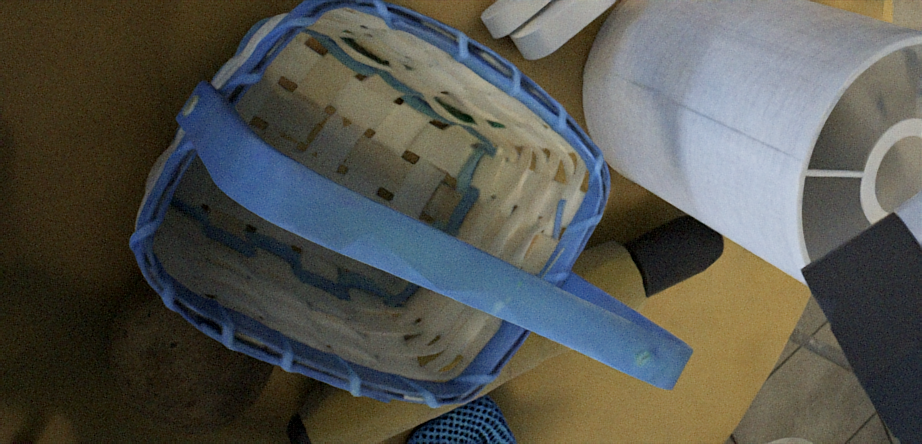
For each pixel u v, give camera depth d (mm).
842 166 651
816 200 645
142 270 395
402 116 560
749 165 503
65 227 476
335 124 543
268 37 417
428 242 345
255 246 509
